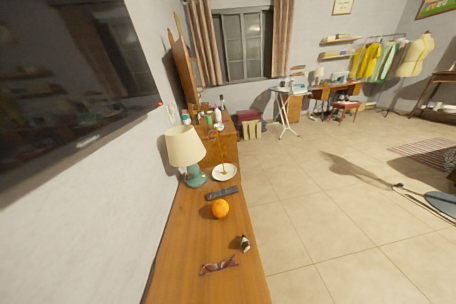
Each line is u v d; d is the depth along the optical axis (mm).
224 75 2688
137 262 396
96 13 273
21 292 186
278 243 963
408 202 1123
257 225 1091
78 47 223
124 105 309
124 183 398
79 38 227
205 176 788
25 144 145
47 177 233
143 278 409
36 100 160
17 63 149
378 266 801
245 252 446
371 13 2480
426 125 2238
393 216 1039
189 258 453
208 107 1762
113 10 327
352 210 1115
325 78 2939
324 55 2556
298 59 2662
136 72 380
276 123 3061
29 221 205
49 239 223
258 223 1105
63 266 234
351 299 702
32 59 163
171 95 948
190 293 379
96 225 300
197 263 438
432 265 780
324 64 2790
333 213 1110
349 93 2723
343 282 759
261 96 2904
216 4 2083
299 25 2390
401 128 2241
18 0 159
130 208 405
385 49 2455
